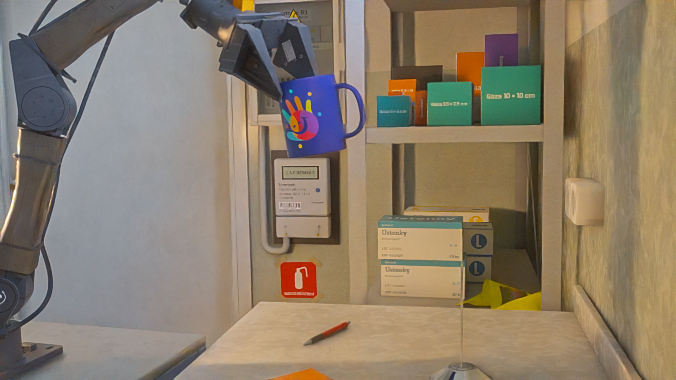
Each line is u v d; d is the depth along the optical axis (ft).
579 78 4.308
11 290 3.112
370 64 7.124
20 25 8.290
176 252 8.220
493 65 4.886
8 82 8.398
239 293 7.614
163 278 8.286
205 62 7.908
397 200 7.064
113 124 8.199
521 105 4.369
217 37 3.206
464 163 7.051
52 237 8.507
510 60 4.859
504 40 4.853
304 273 7.488
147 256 8.295
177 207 8.157
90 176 8.325
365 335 3.820
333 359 3.450
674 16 2.309
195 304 8.244
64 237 8.476
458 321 4.047
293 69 3.274
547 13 4.138
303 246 7.462
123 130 8.183
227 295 8.156
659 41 2.491
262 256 7.561
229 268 8.115
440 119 4.483
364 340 3.735
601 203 3.504
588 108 3.979
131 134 8.170
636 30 2.835
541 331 3.833
